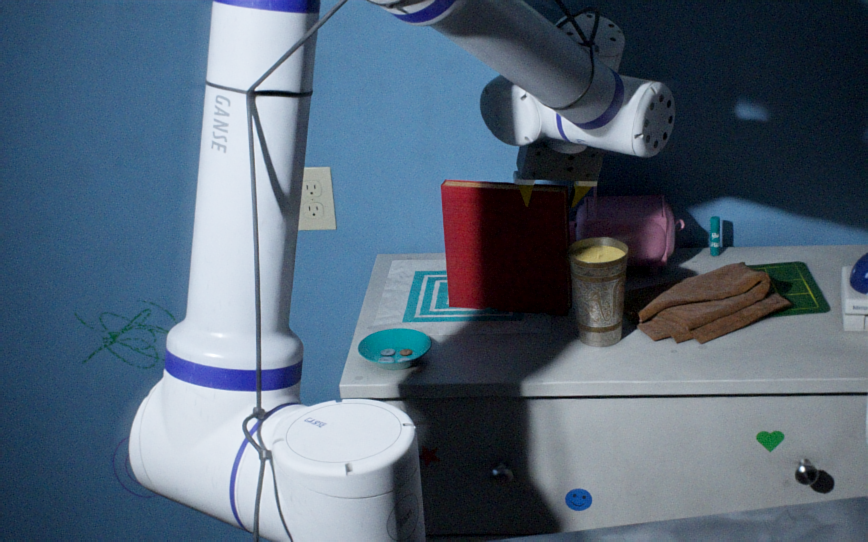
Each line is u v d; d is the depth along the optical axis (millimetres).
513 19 2005
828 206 2856
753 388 2495
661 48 2757
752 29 2732
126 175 2925
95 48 2828
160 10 2791
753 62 2756
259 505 1863
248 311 1958
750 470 2573
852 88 2763
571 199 2626
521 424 2568
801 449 2551
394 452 1867
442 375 2552
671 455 2572
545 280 2678
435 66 2799
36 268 3017
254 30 1886
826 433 2536
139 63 2834
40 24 2817
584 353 2588
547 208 2622
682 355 2565
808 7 2710
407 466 1884
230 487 1945
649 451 2572
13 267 3020
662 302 2640
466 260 2700
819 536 2172
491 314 2715
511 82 2316
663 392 2509
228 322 1959
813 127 2797
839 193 2844
